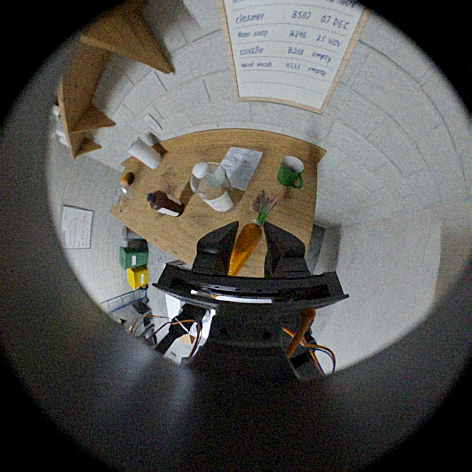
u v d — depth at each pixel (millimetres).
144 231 443
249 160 359
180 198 403
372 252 341
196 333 404
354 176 237
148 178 464
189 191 397
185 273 68
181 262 627
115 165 533
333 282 50
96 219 581
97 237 637
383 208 219
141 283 1322
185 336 926
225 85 97
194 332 403
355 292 395
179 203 357
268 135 274
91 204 456
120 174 740
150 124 207
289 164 282
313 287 55
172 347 1446
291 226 332
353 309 346
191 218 390
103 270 750
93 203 482
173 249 401
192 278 65
